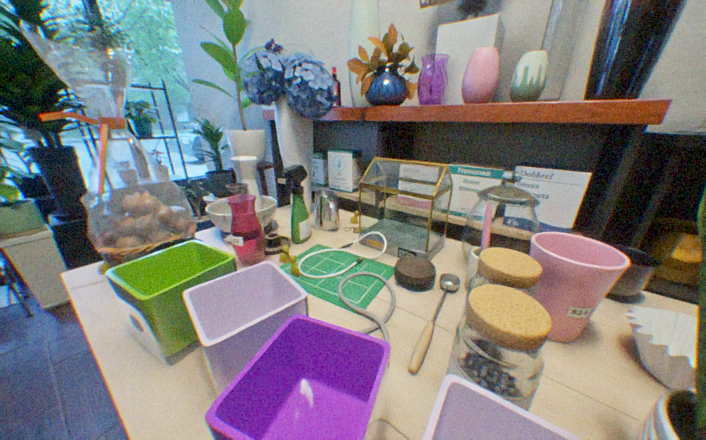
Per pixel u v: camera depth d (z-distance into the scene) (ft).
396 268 1.675
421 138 3.246
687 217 2.100
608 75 1.630
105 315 1.384
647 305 1.537
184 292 1.030
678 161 1.541
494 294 0.867
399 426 0.900
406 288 1.656
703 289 0.558
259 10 4.323
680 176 2.056
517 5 2.381
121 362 1.119
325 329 0.879
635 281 1.461
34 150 3.527
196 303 1.073
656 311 1.213
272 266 1.238
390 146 2.850
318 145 4.360
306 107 2.225
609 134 2.153
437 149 3.166
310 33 3.848
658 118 1.479
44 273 4.596
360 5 2.700
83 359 3.802
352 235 2.422
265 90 2.239
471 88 2.024
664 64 1.980
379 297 1.566
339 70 3.740
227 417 0.658
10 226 4.168
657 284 1.855
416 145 3.314
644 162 1.918
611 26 1.571
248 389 0.724
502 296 0.857
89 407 3.172
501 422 0.653
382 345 0.802
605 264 1.206
